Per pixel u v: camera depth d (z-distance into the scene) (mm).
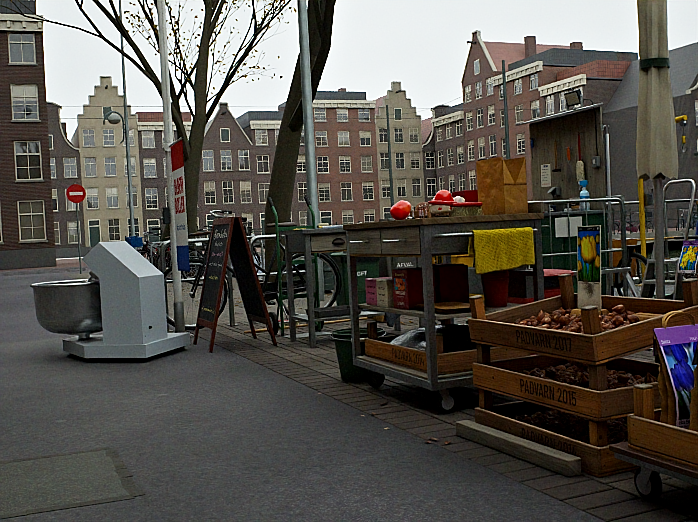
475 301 3196
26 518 2467
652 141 3422
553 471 2670
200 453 3145
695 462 2091
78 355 5891
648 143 3451
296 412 3796
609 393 2581
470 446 3041
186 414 3875
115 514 2471
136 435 3495
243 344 6368
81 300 5872
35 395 4578
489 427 3086
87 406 4188
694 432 2093
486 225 3612
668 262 5264
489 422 3168
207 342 6602
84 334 6165
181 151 6541
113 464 3040
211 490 2668
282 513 2409
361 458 2959
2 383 5053
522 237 3597
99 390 4641
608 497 2387
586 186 7197
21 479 2892
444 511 2351
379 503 2454
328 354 5598
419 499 2470
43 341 7279
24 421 3890
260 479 2764
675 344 2302
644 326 2637
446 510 2359
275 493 2603
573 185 7364
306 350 5847
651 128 3421
